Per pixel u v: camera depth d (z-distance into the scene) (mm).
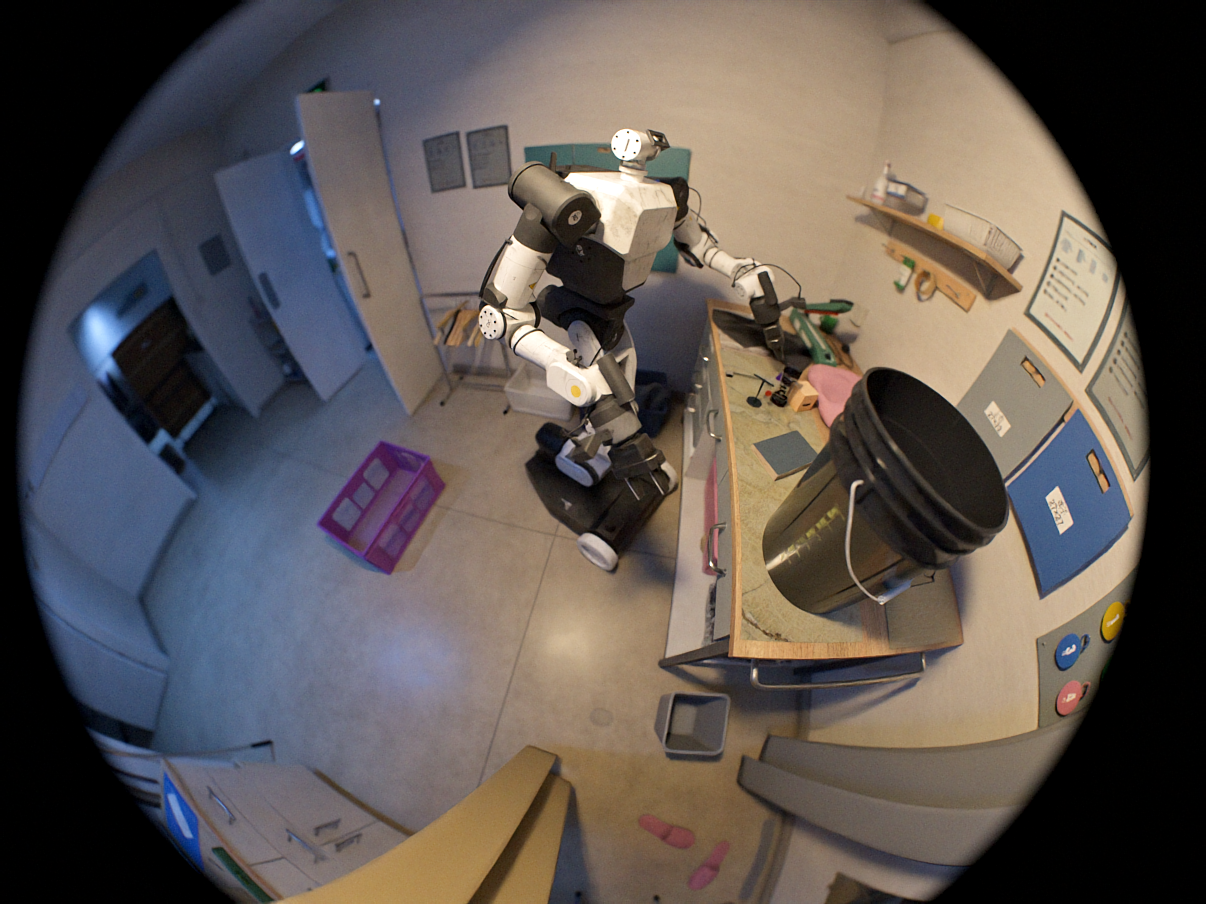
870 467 289
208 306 1383
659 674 1085
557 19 551
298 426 2069
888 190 564
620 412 578
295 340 1778
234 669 856
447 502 1626
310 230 1573
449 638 1175
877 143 601
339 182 943
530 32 610
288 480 1708
